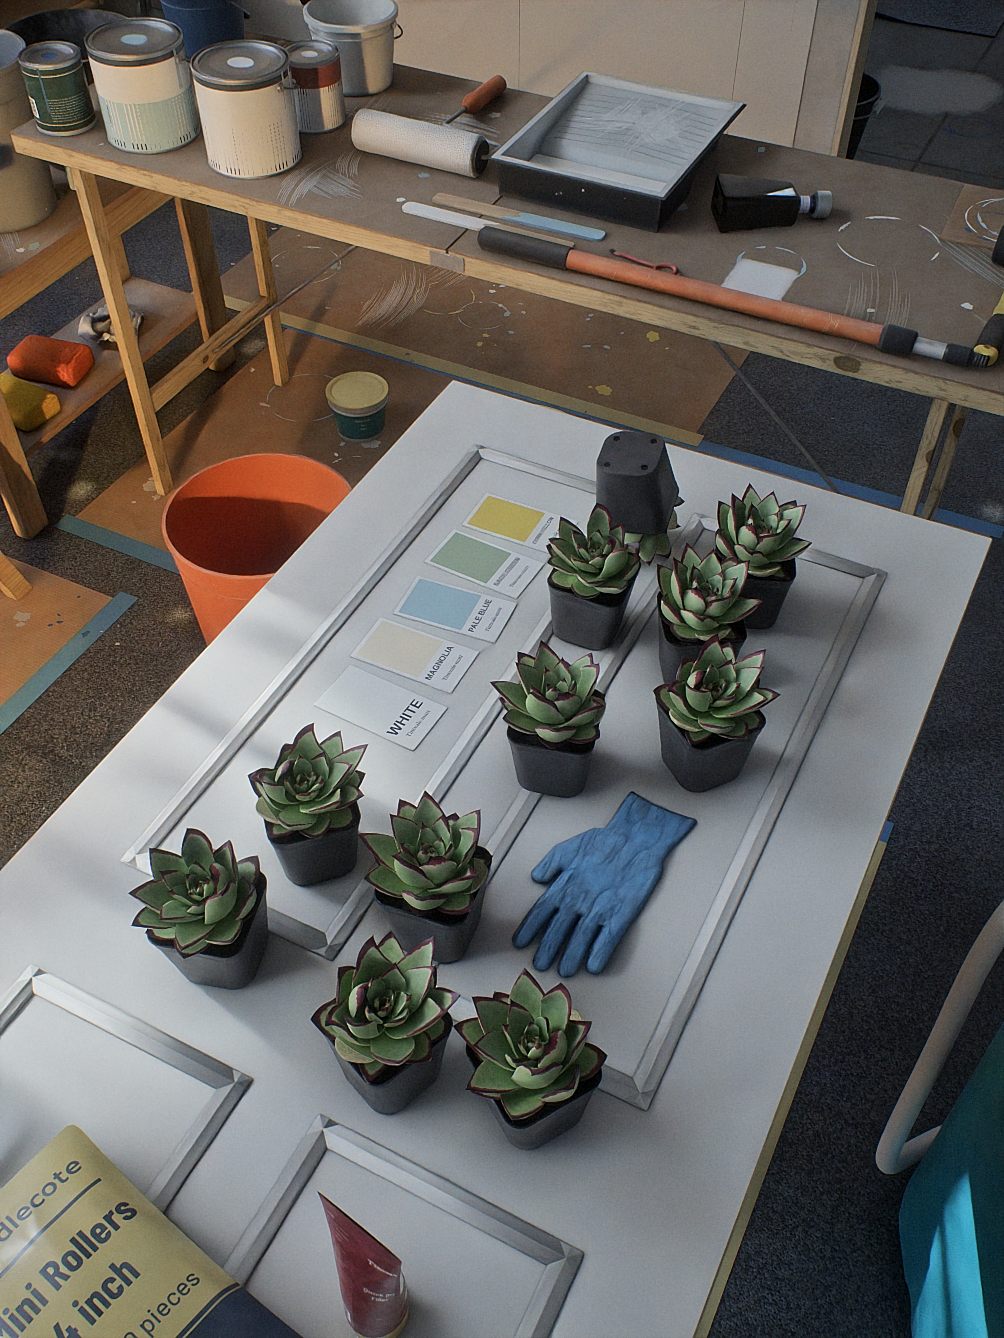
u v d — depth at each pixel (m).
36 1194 0.995
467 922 1.134
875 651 1.449
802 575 1.535
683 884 1.239
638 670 1.431
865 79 3.740
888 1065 1.915
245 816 1.298
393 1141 1.070
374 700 1.402
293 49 2.214
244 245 3.562
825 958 1.184
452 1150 1.065
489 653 1.451
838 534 1.585
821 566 1.545
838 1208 1.775
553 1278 0.994
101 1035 1.138
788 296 1.880
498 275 1.967
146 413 2.671
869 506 1.620
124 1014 1.149
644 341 3.227
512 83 3.525
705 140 2.068
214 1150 1.067
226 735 1.369
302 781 1.186
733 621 1.334
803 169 2.144
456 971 1.177
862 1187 1.794
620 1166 1.055
